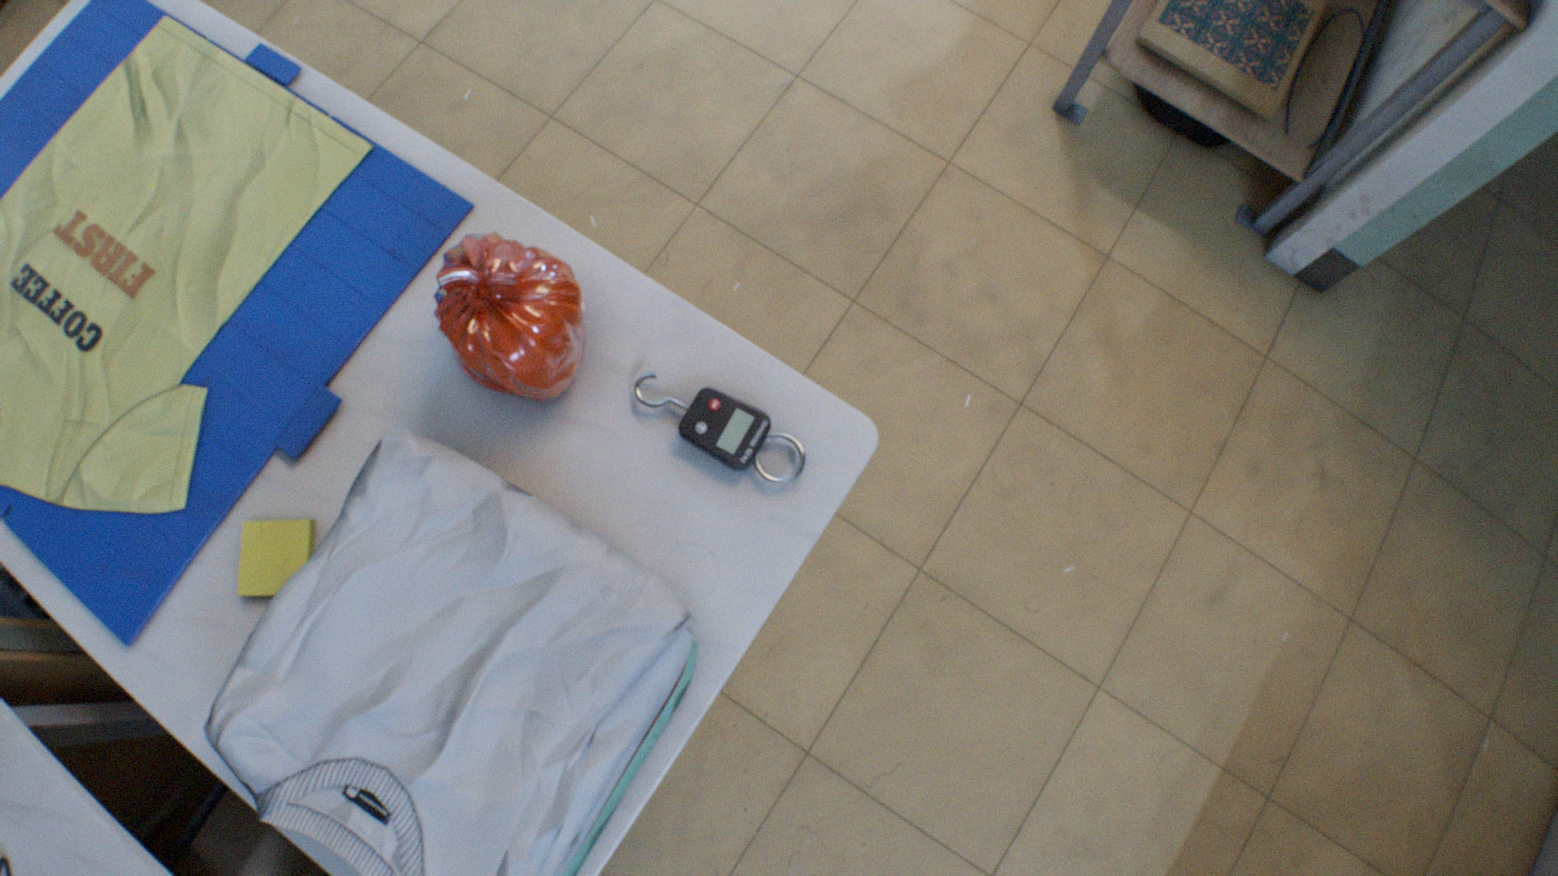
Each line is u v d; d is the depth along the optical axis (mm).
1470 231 1739
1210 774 1449
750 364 862
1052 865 1412
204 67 948
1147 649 1507
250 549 801
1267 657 1501
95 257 879
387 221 896
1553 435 1614
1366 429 1616
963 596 1531
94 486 815
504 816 654
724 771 1453
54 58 963
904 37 1844
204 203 899
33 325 858
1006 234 1719
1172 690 1488
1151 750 1461
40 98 947
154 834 1239
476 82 1811
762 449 839
